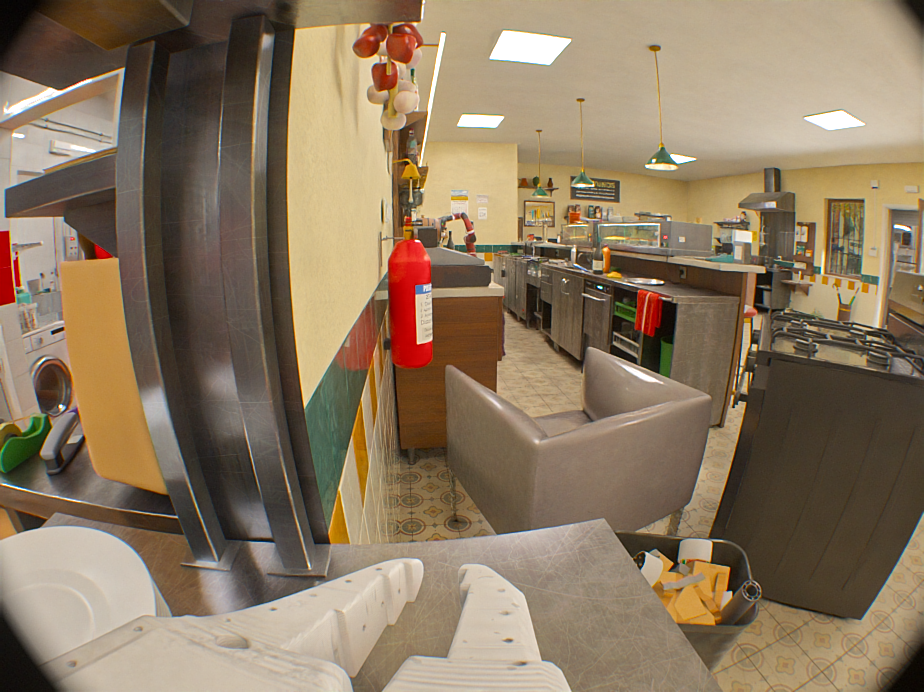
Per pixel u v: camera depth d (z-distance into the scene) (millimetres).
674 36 2406
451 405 1492
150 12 136
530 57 3137
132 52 202
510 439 1047
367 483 743
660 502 1175
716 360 2295
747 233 5429
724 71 2823
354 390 674
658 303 2273
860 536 804
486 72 3567
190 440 308
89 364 362
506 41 2828
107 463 393
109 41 146
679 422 1118
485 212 6996
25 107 983
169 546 325
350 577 78
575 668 234
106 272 335
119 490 422
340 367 553
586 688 215
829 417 879
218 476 342
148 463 393
